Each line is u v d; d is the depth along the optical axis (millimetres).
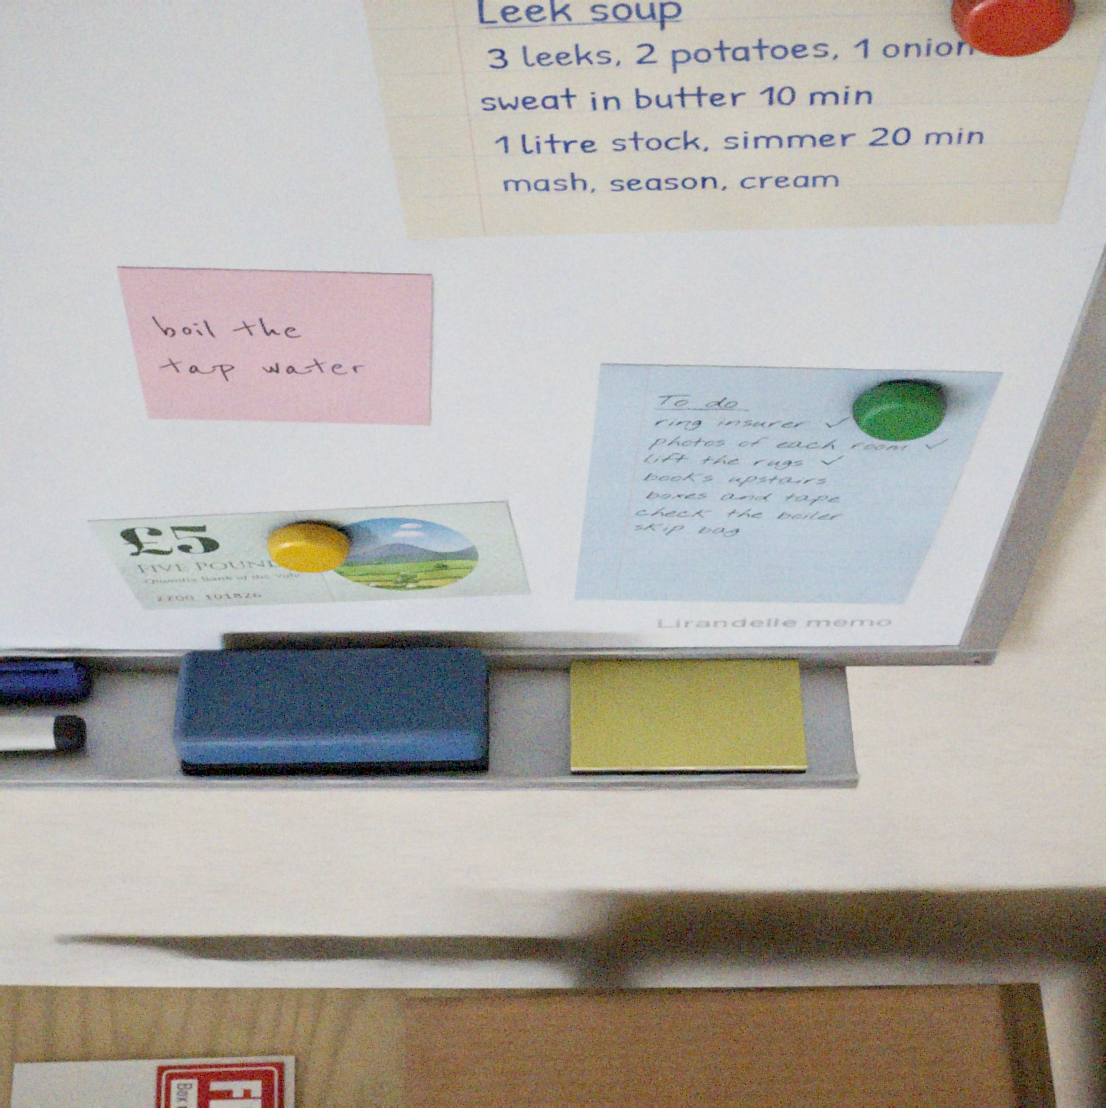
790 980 1101
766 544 633
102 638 695
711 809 866
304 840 900
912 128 456
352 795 851
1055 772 830
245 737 663
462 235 492
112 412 565
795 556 640
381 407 562
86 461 589
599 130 457
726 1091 887
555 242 496
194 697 672
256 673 678
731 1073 892
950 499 609
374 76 442
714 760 678
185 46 432
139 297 515
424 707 669
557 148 463
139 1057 979
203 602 669
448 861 925
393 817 874
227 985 1112
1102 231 491
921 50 433
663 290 514
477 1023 909
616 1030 906
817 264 504
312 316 523
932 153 464
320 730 663
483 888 959
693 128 457
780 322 526
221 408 562
